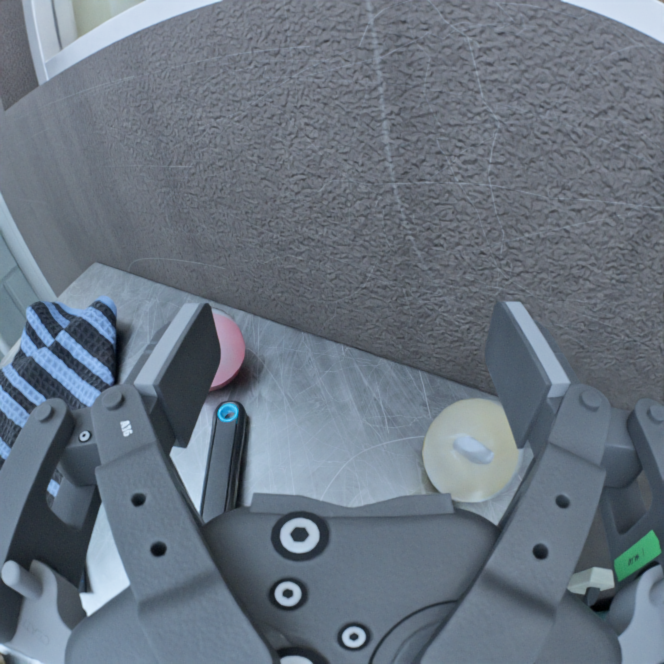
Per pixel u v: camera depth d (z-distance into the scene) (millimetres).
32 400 231
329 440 223
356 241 206
